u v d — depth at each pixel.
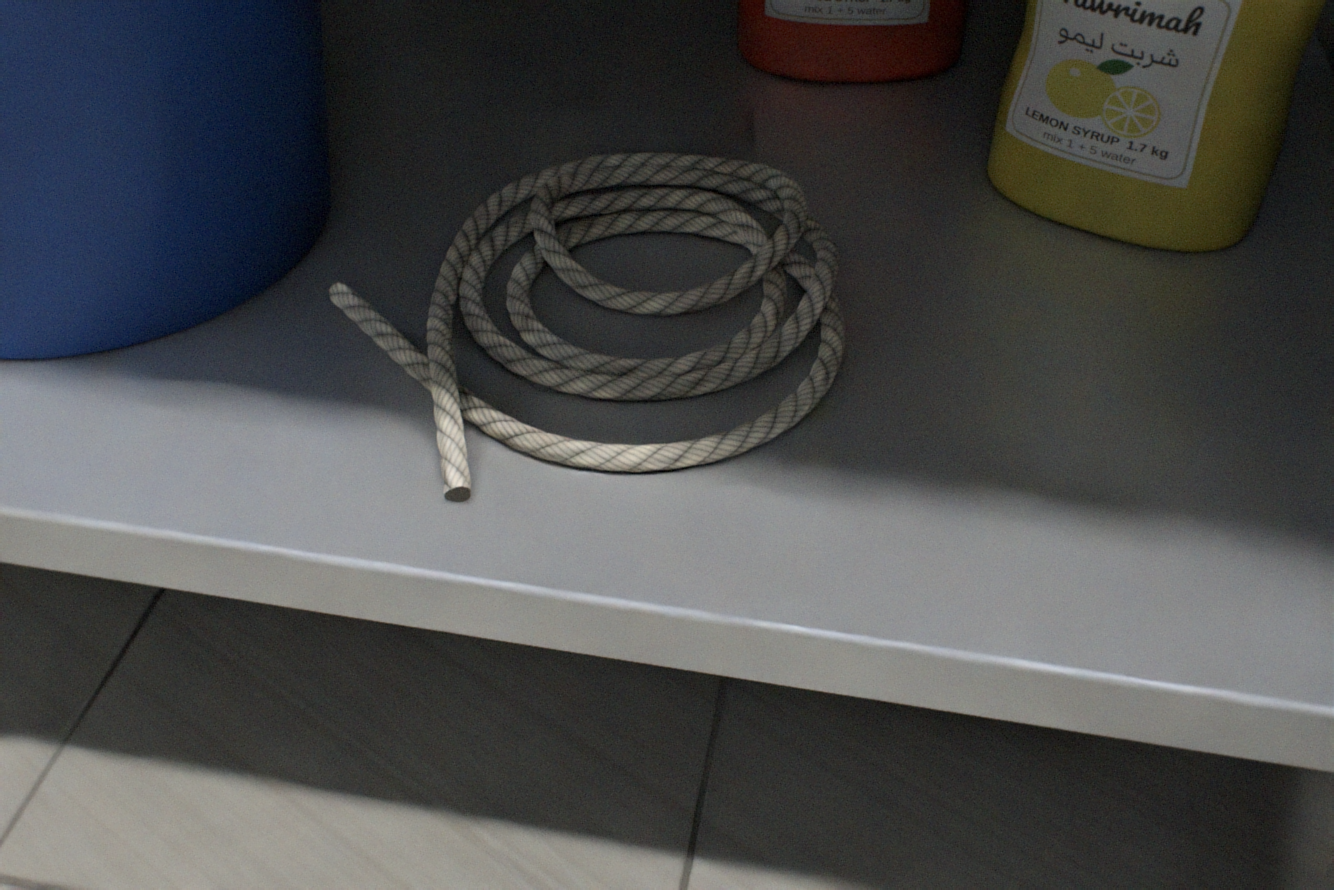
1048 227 0.612
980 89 0.716
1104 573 0.449
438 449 0.492
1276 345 0.547
